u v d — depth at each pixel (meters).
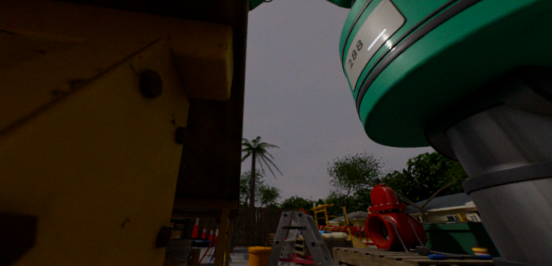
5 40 0.117
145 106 0.097
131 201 0.091
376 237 1.993
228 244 1.513
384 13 0.286
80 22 0.124
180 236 7.218
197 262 1.339
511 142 0.207
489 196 0.214
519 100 0.208
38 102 0.053
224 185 0.668
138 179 0.096
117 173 0.079
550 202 0.172
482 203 0.224
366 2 0.330
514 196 0.193
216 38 0.135
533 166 0.184
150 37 0.112
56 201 0.054
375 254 1.442
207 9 0.140
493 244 1.623
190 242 1.015
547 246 0.170
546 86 0.194
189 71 0.136
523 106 0.207
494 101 0.230
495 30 0.179
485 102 0.239
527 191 0.185
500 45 0.193
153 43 0.108
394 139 0.386
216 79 0.143
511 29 0.178
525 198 0.185
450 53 0.203
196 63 0.129
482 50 0.199
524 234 0.185
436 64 0.216
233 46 0.167
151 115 0.104
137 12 0.140
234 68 0.190
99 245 0.072
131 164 0.089
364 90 0.316
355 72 0.350
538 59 0.207
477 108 0.247
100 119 0.068
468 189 0.241
